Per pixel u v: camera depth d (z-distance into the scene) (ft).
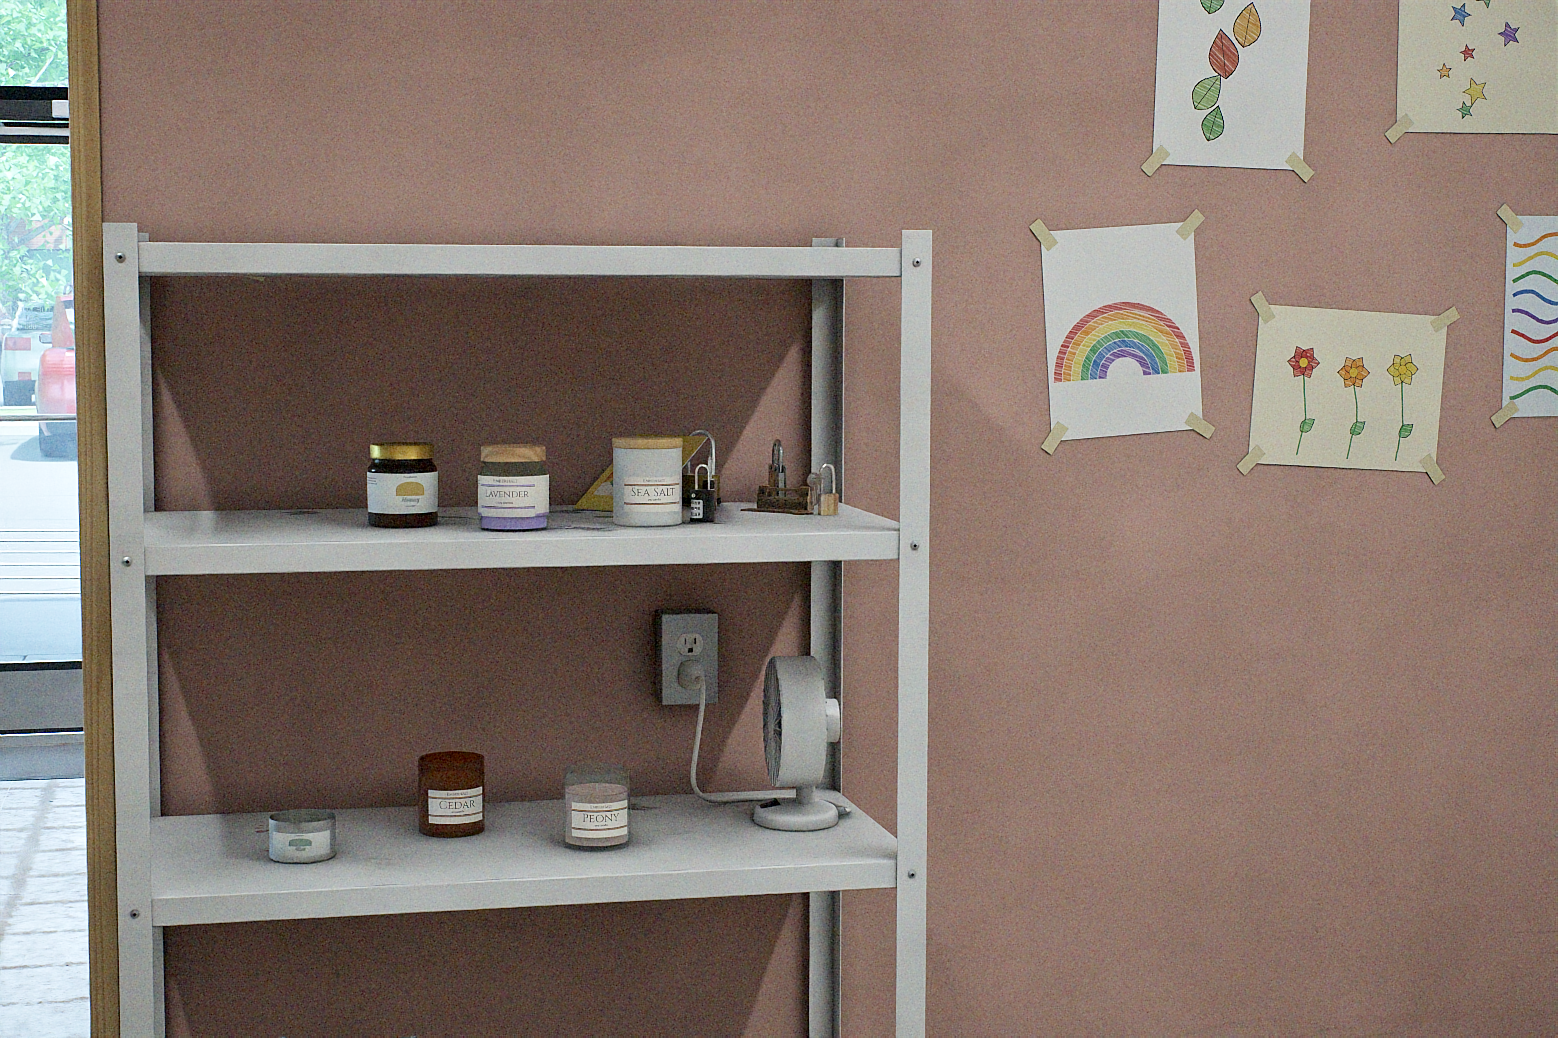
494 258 8.724
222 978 10.217
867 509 10.645
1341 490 11.127
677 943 10.635
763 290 10.457
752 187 10.406
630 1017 10.618
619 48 10.229
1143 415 10.880
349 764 10.252
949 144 10.578
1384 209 11.048
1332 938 11.320
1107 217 10.765
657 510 9.273
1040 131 10.662
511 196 10.186
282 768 10.193
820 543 9.082
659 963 10.625
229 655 10.103
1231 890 11.187
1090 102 10.700
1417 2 10.987
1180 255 10.850
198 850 9.401
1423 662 11.294
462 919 10.417
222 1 9.863
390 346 10.133
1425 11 11.000
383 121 10.045
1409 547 11.226
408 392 10.166
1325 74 10.928
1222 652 11.071
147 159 9.855
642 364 10.371
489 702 10.358
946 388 10.674
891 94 10.502
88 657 9.958
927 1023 10.921
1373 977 11.384
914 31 10.499
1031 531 10.819
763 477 10.531
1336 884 11.299
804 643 10.638
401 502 9.190
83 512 9.902
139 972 8.668
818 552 9.083
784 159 10.425
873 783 10.764
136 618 8.555
